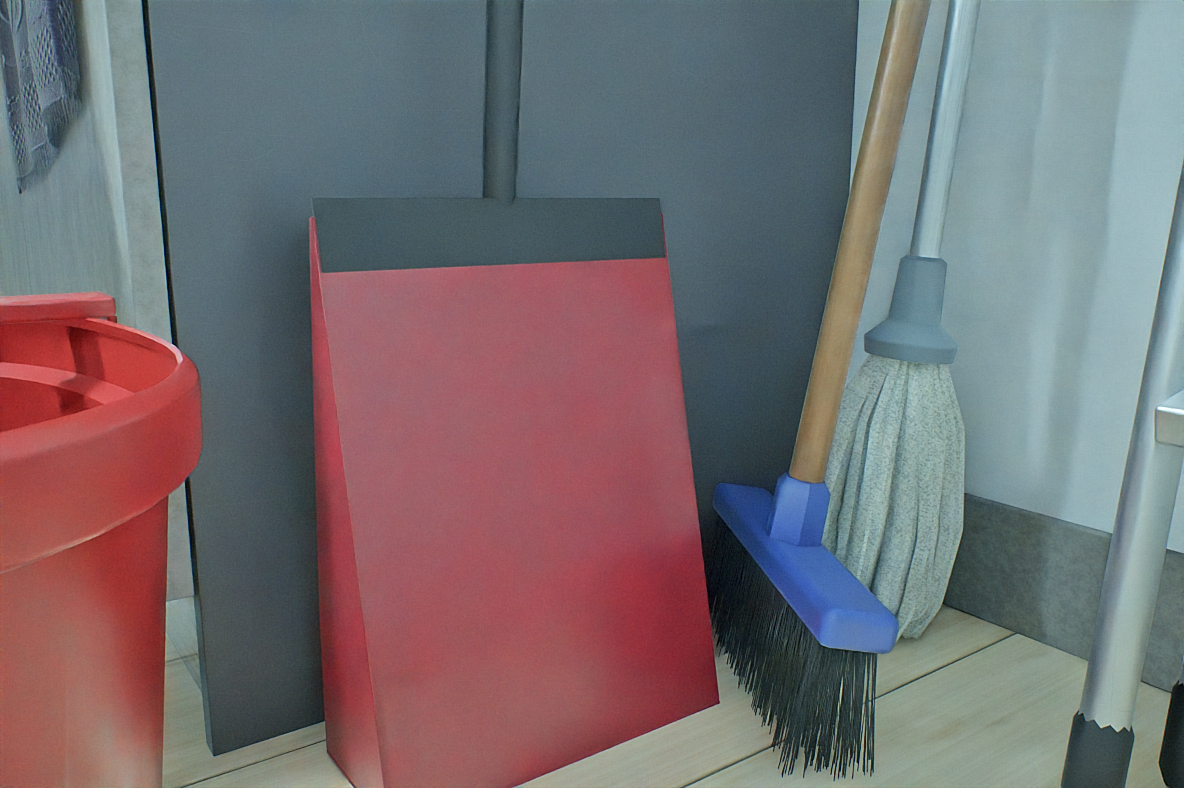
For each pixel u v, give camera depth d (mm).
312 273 504
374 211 515
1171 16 609
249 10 522
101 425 220
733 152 743
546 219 578
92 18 518
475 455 543
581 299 590
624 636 596
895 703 639
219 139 524
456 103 602
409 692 514
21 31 710
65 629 230
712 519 795
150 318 520
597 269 598
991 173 723
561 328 580
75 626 233
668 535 620
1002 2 701
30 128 724
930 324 681
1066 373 693
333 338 499
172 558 547
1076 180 671
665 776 558
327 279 499
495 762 541
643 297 617
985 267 736
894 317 691
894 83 580
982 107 723
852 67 806
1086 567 688
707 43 711
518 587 555
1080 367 684
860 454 690
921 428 676
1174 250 482
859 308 607
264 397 561
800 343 823
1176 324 479
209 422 545
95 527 218
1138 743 592
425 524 524
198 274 529
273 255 551
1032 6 683
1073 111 667
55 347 424
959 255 753
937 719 619
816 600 538
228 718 579
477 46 604
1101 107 651
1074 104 666
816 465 622
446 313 537
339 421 499
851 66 805
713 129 728
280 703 597
